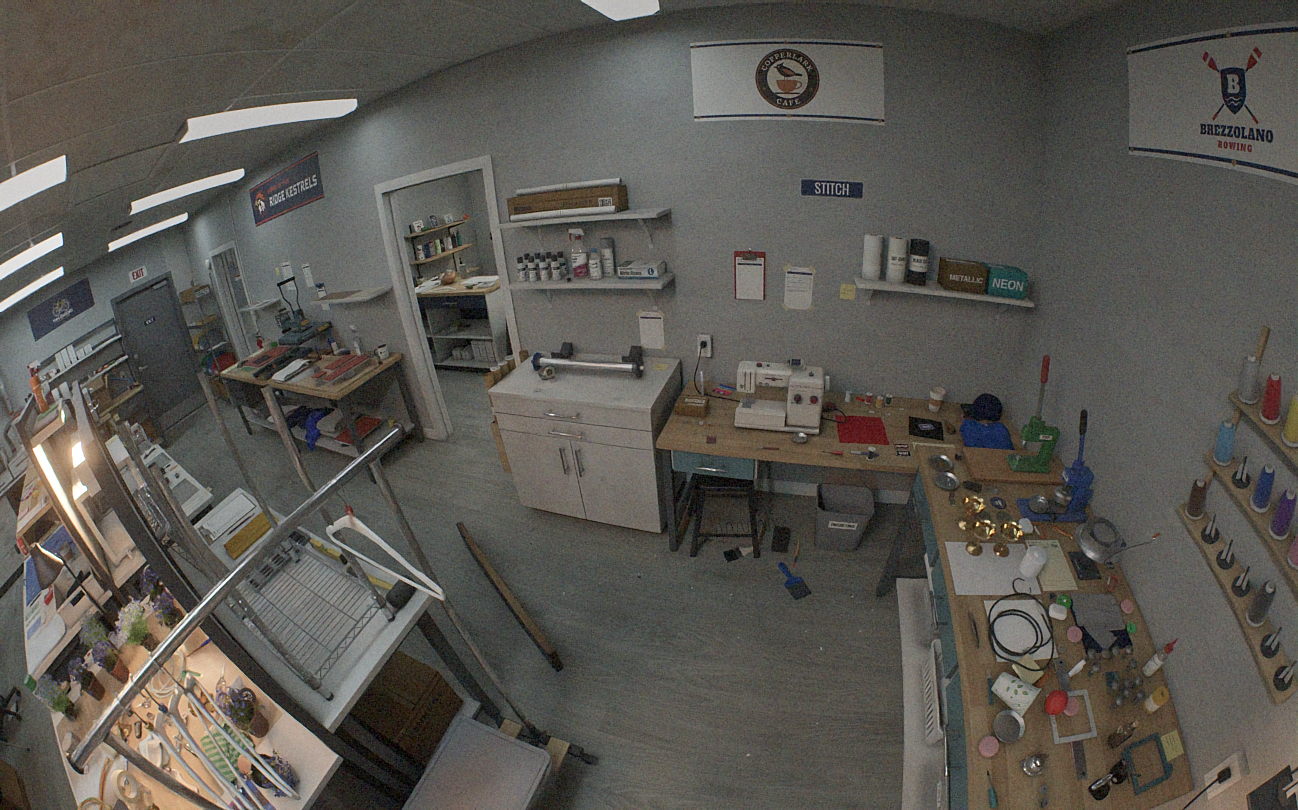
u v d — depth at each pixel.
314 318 3.457
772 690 1.645
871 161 1.800
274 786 0.566
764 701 1.603
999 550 1.093
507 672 1.770
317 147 2.592
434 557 2.411
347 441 3.083
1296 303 0.272
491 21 1.519
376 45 1.397
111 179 1.070
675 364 2.481
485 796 0.974
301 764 0.693
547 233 2.443
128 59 0.432
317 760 0.720
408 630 1.092
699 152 2.018
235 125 1.437
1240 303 0.473
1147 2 0.481
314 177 2.727
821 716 1.499
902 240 1.790
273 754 0.659
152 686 0.674
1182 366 0.730
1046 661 0.748
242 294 5.013
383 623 1.078
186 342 4.227
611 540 2.532
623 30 1.805
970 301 1.931
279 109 1.622
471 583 2.247
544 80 2.023
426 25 1.364
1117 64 0.772
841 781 1.228
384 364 3.055
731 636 1.918
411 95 2.230
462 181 5.917
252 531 1.347
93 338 2.642
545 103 2.085
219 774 0.268
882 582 1.947
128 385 3.135
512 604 1.940
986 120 1.516
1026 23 1.129
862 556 2.251
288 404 3.942
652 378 2.348
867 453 1.849
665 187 2.147
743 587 2.171
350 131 2.457
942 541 1.190
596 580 2.272
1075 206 1.292
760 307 2.298
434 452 3.411
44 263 1.234
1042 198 1.569
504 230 2.508
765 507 2.687
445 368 4.887
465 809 0.923
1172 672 0.519
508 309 2.743
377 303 3.097
